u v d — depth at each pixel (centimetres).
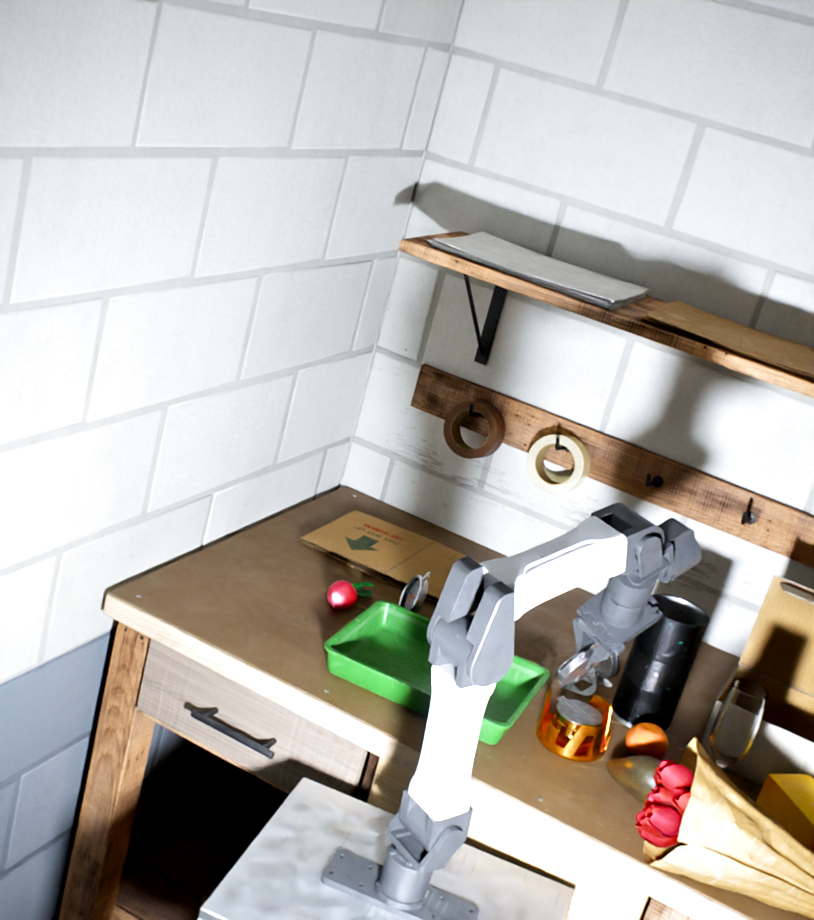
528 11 242.8
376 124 236.2
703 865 171.8
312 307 240.4
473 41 248.6
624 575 168.2
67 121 165.0
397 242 261.9
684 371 243.3
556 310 252.1
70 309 179.4
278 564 236.2
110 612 211.9
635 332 218.9
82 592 208.1
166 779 260.1
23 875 224.7
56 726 216.3
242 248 212.1
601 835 182.7
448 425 257.2
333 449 271.8
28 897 229.0
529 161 248.4
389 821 185.8
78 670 215.9
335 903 166.9
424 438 269.8
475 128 251.8
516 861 189.9
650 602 178.7
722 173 233.3
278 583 229.3
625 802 192.1
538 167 247.9
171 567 224.7
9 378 173.5
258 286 221.2
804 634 215.6
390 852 167.5
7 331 169.7
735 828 171.8
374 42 224.8
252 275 218.2
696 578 250.1
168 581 219.8
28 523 188.9
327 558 243.7
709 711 225.4
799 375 210.5
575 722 198.7
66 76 161.8
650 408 247.5
